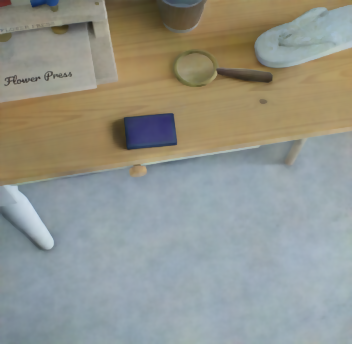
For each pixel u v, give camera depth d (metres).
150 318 1.761
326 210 1.882
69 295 1.780
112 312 1.765
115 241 1.837
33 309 1.764
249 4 1.240
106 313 1.764
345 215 1.878
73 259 1.816
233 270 1.813
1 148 1.123
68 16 1.104
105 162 1.117
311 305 1.782
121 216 1.864
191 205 1.880
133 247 1.832
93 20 1.125
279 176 1.918
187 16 1.143
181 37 1.211
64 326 1.749
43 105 1.154
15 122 1.141
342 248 1.842
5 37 1.147
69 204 1.875
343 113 1.159
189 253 1.829
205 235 1.848
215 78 1.180
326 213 1.879
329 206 1.887
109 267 1.810
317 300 1.787
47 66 1.139
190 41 1.208
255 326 1.758
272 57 1.165
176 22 1.166
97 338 1.739
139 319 1.759
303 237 1.852
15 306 1.766
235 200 1.888
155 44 1.204
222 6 1.237
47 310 1.764
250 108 1.159
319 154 1.946
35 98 1.159
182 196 1.890
